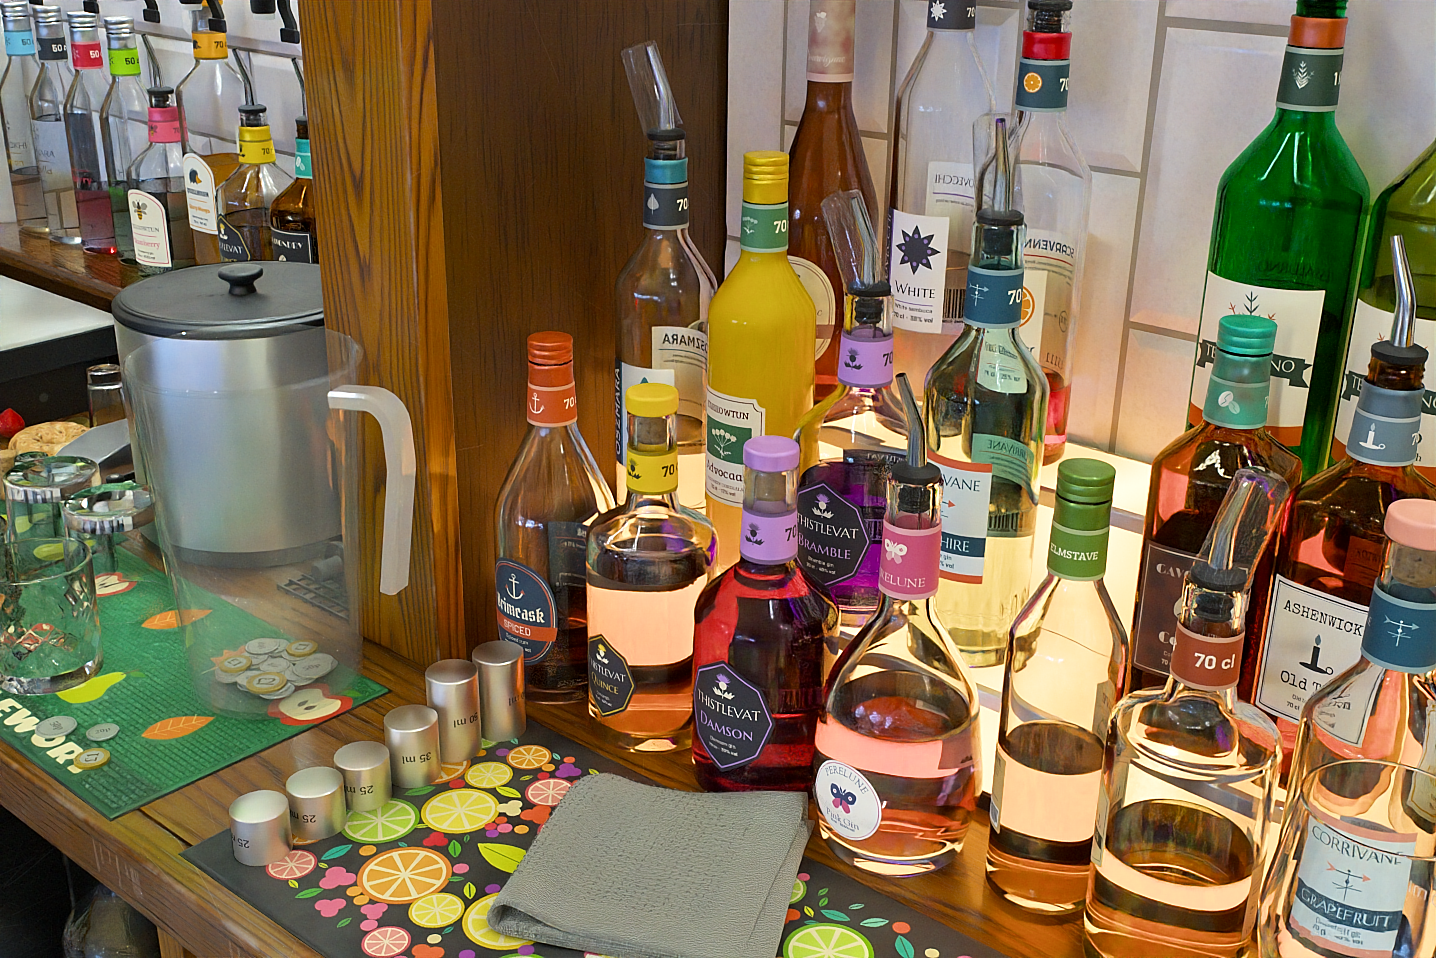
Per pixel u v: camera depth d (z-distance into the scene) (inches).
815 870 37.59
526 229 44.41
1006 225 36.73
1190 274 40.87
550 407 42.33
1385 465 32.38
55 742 42.36
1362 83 36.77
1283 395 36.68
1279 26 37.78
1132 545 39.74
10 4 72.68
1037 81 39.26
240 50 65.74
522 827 39.04
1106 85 40.92
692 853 37.49
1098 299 42.79
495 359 44.80
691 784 41.10
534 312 45.50
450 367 43.43
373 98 40.66
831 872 37.53
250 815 37.21
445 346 43.07
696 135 48.89
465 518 45.51
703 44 48.06
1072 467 33.35
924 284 42.92
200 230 65.71
